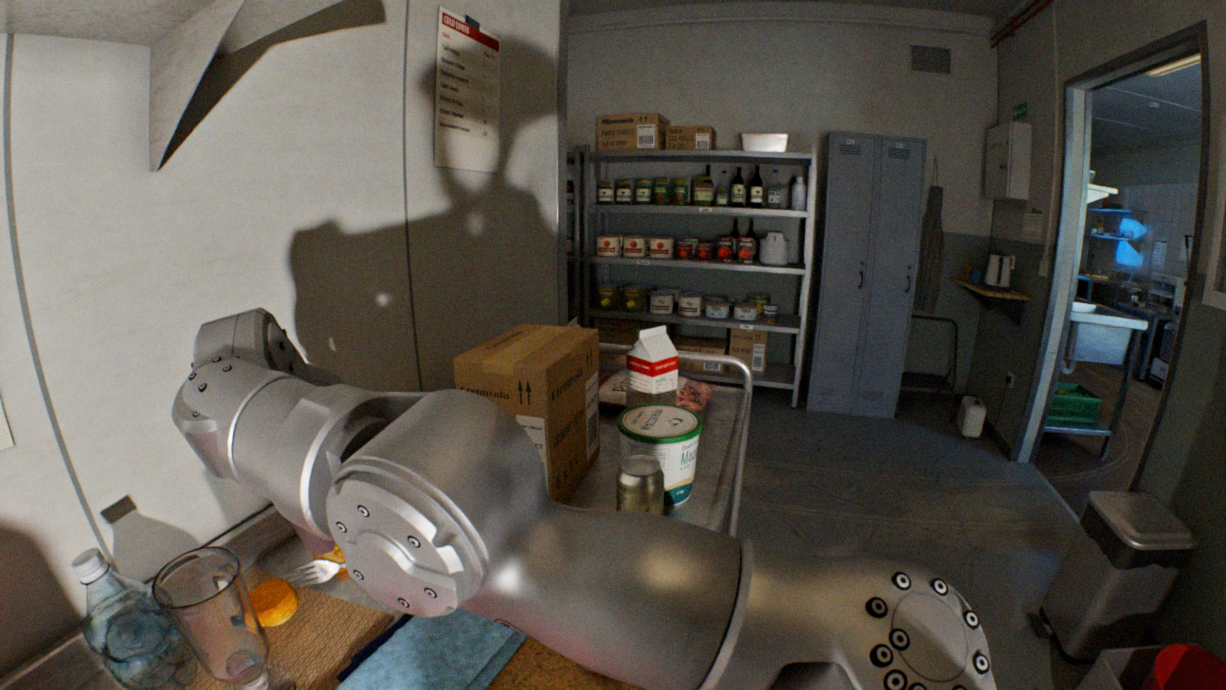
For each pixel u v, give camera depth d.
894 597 0.146
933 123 2.800
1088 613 1.007
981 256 2.923
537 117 1.106
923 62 2.700
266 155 0.477
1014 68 2.313
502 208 1.017
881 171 2.614
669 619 0.142
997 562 1.570
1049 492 1.987
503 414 0.180
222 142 0.417
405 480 0.136
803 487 2.234
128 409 0.346
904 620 0.138
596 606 0.147
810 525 1.938
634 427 0.731
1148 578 0.895
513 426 0.179
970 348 3.099
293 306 0.551
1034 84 2.096
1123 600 0.933
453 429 0.161
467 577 0.141
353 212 0.631
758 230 3.361
